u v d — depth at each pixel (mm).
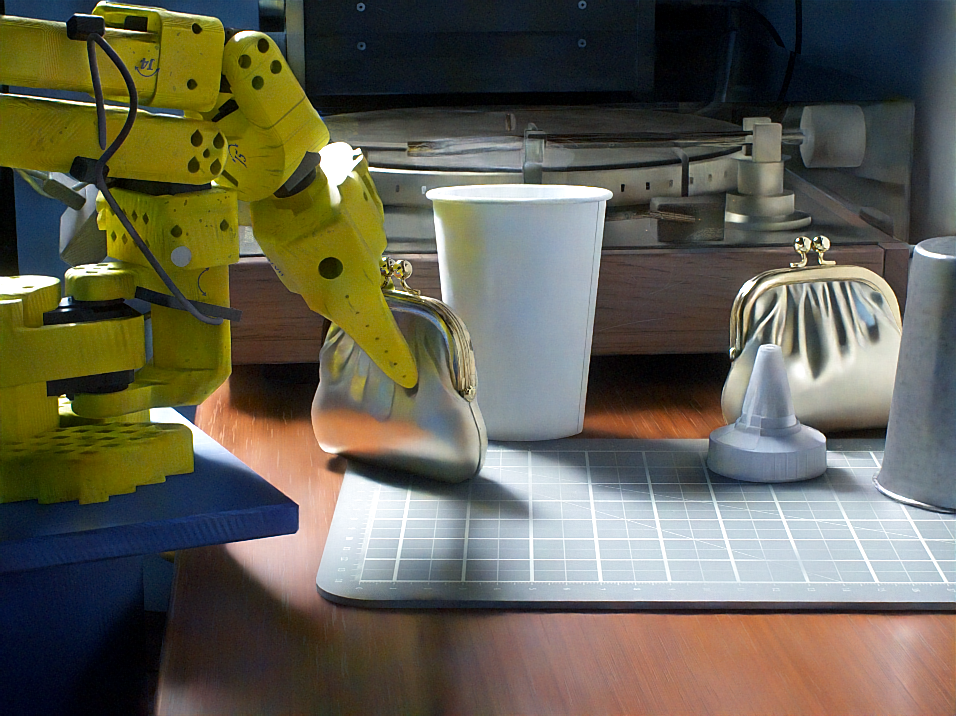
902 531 860
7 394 798
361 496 910
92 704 811
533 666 731
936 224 1384
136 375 849
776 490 916
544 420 990
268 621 774
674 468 949
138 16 828
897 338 1010
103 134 779
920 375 888
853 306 1011
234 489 802
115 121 784
